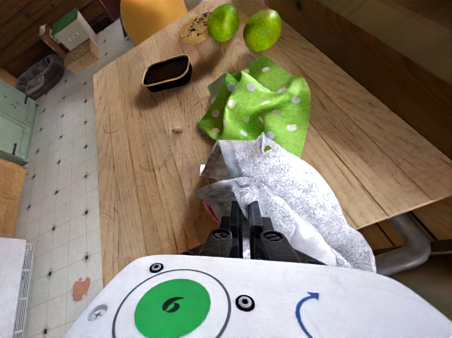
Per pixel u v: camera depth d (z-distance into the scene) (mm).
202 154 307
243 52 363
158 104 394
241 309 50
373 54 293
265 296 55
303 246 141
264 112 292
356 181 217
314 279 61
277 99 277
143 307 54
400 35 226
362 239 163
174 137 343
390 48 265
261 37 308
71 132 2060
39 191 1858
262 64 332
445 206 296
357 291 56
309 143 252
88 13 2645
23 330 1267
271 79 312
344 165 228
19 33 2610
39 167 2022
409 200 194
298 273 64
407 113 285
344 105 255
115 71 510
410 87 264
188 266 72
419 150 207
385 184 206
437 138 261
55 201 1714
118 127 412
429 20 197
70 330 52
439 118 248
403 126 221
